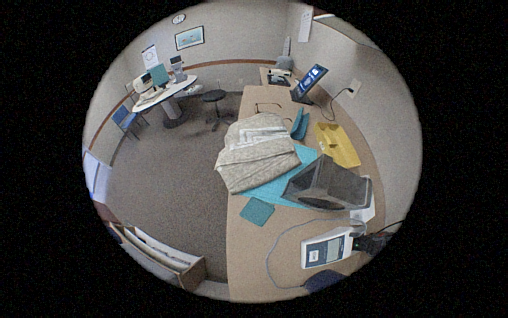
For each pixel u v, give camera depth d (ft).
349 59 0.766
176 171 3.757
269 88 2.129
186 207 3.002
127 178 3.110
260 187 0.956
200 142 4.620
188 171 3.807
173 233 2.283
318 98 2.059
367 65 0.490
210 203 3.199
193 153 4.281
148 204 2.718
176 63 2.814
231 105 6.291
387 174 0.551
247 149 1.036
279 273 0.412
